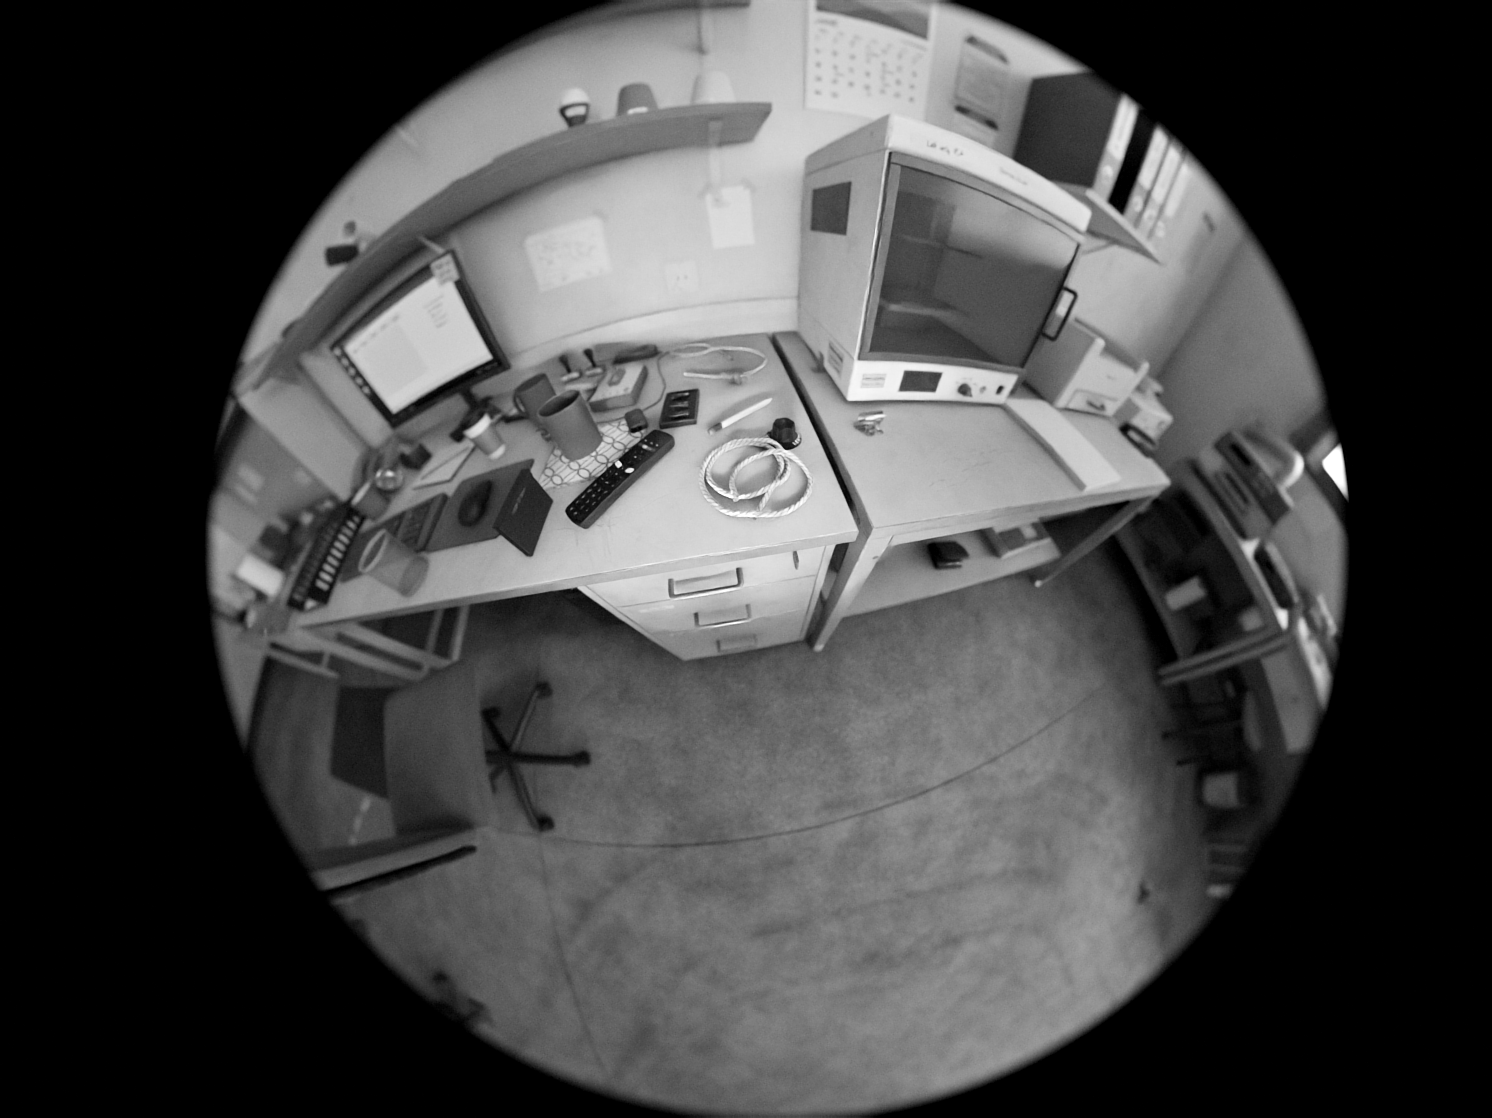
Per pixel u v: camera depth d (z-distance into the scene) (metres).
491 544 0.355
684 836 0.672
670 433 0.475
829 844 0.666
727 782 0.774
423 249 0.241
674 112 0.170
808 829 0.694
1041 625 1.018
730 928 0.506
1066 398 0.555
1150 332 0.662
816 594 0.615
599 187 0.332
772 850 0.658
